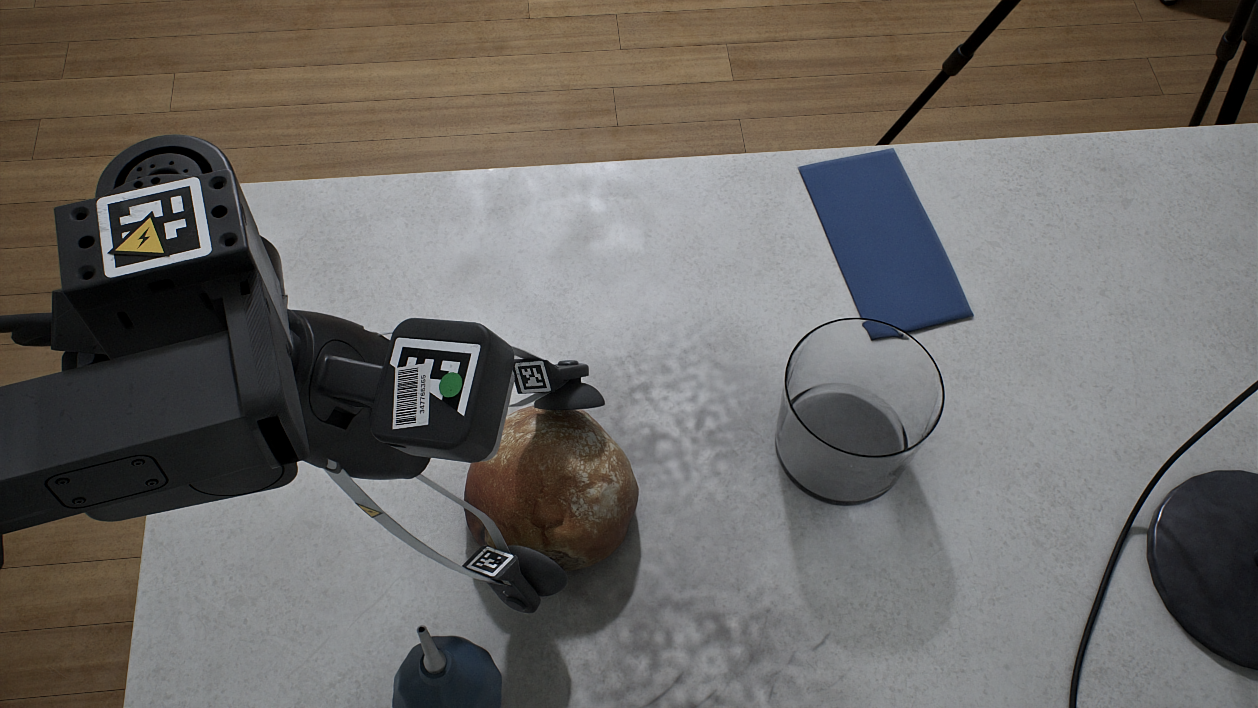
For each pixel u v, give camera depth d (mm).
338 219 805
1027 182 837
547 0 1991
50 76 1874
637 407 736
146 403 328
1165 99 1913
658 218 812
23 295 1663
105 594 1445
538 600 623
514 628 662
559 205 816
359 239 797
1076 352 766
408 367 471
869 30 1975
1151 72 1943
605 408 735
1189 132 866
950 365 758
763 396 743
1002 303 784
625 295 779
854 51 1949
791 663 656
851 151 848
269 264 386
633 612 669
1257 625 662
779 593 677
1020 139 858
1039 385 752
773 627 667
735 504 705
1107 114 1893
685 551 688
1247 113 1902
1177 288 794
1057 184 837
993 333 771
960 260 801
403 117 1850
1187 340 773
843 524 700
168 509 410
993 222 818
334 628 660
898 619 671
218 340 339
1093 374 757
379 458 518
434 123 1845
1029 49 1962
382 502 699
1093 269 800
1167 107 1904
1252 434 738
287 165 1795
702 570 683
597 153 1823
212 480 400
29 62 1888
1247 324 780
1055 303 785
